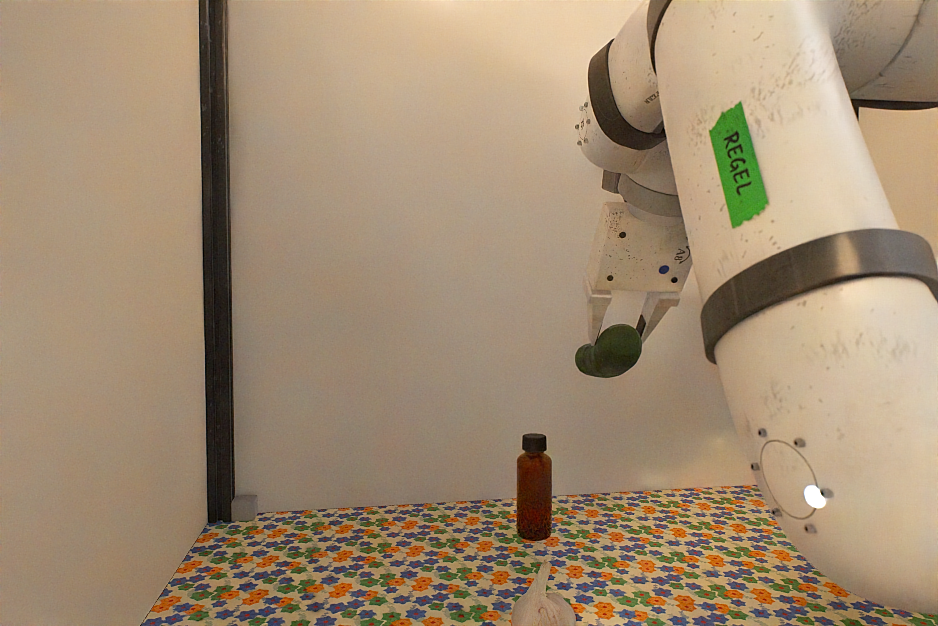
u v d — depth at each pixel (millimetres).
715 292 210
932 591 162
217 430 834
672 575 679
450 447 911
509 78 903
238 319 854
